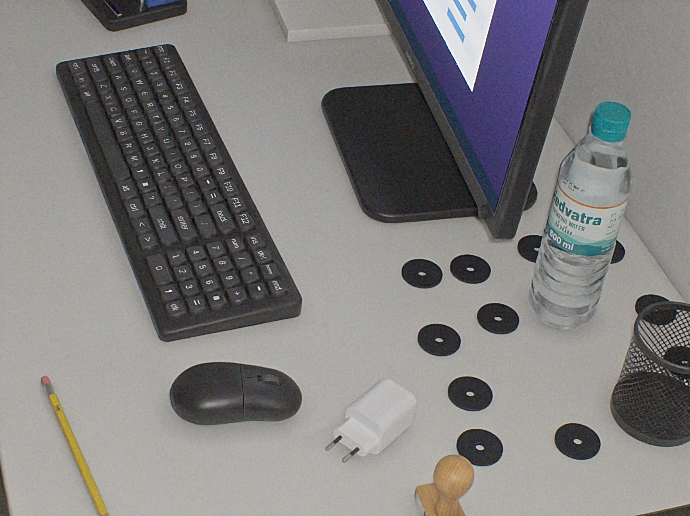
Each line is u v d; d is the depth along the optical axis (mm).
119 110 1468
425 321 1303
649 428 1224
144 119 1459
